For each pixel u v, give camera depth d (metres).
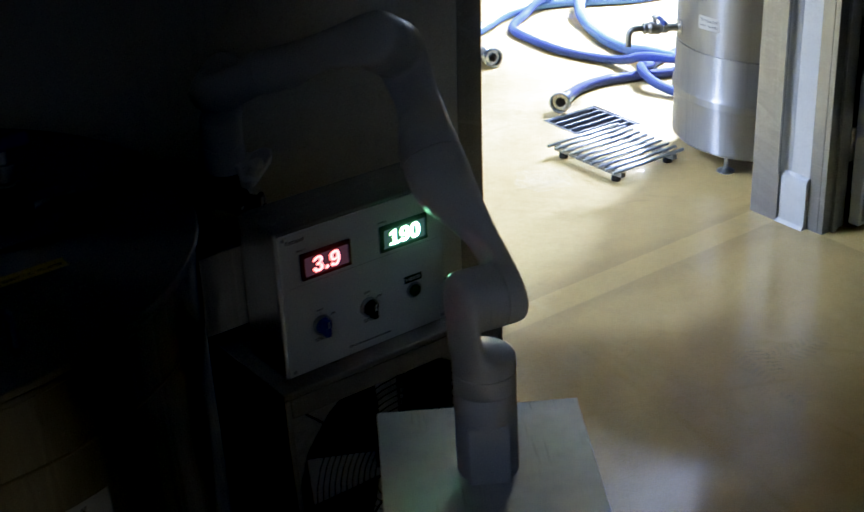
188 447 1.836
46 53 2.414
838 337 3.760
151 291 1.717
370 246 2.030
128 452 1.680
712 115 4.622
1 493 1.505
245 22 2.742
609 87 5.437
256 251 1.937
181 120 2.695
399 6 3.039
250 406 2.311
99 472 1.632
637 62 5.736
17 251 1.783
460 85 3.250
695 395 3.442
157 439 1.742
